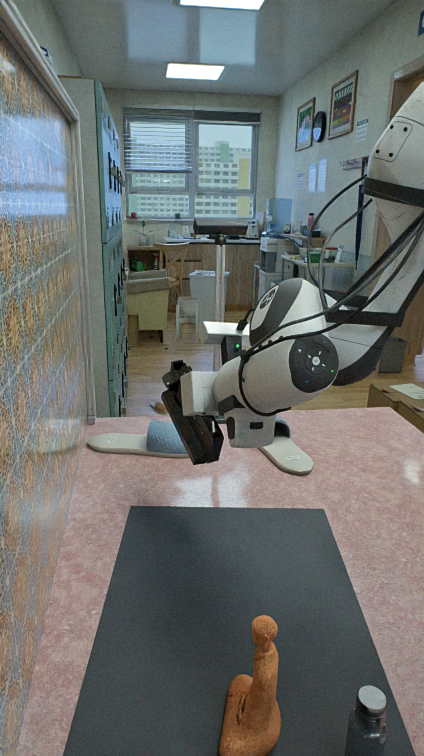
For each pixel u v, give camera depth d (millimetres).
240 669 609
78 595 723
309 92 5213
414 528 889
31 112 683
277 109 6404
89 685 585
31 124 681
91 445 1151
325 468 1090
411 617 693
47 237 781
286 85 5798
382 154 597
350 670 610
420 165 574
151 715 552
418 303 4261
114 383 2070
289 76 5403
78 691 579
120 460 1110
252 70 5194
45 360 736
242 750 491
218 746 521
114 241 2325
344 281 4425
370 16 3694
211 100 6279
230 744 495
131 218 6543
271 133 6482
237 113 6307
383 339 685
